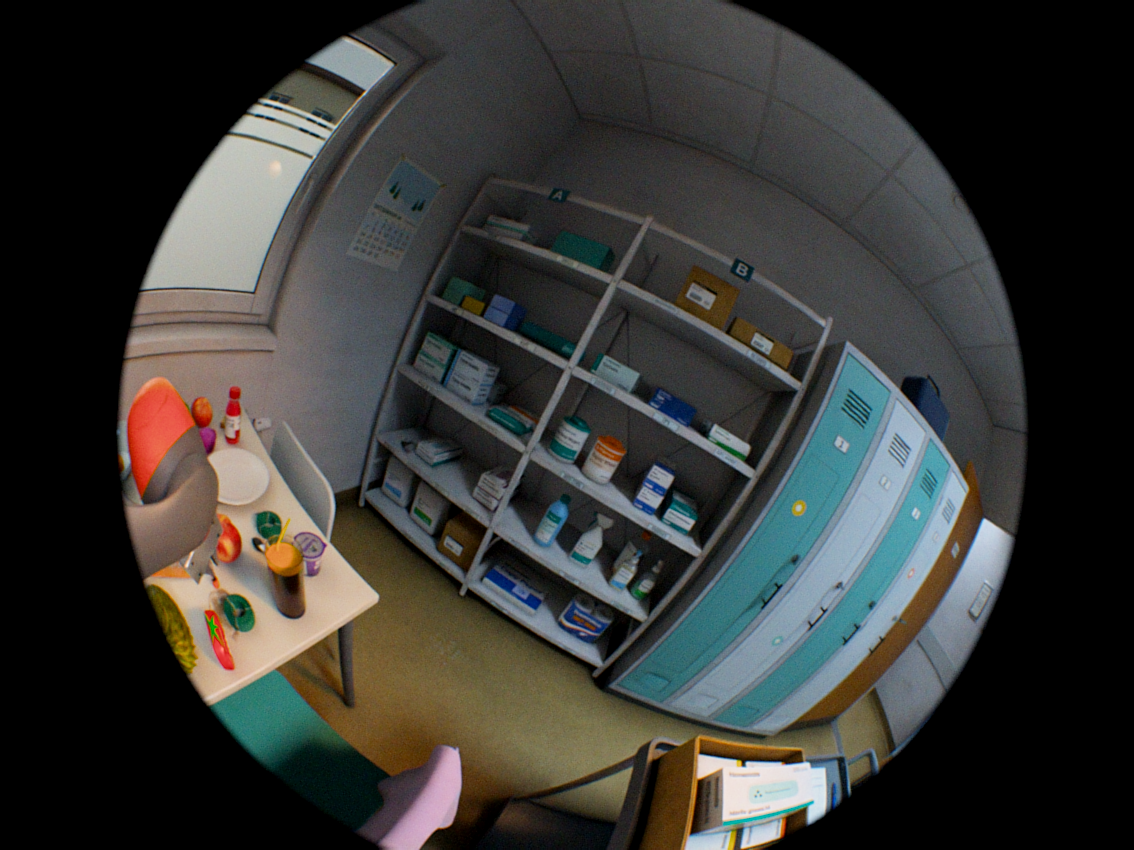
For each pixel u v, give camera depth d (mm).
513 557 1819
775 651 1003
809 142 710
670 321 1224
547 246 1588
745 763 286
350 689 588
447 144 924
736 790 185
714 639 1074
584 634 1404
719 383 1448
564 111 1273
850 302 1184
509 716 958
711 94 775
